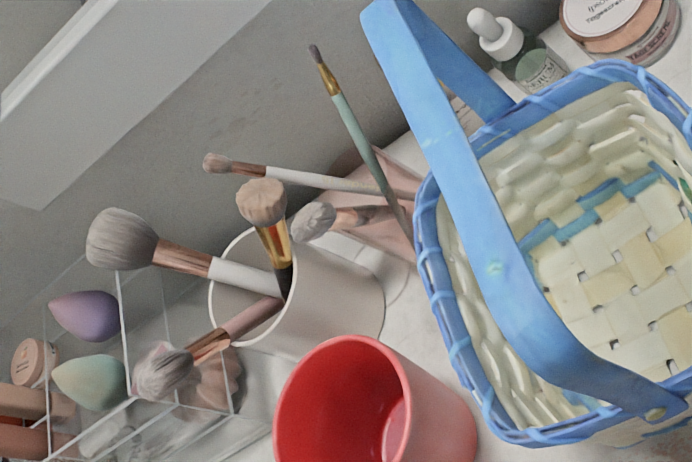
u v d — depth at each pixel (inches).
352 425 22.82
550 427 15.22
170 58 21.09
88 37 20.02
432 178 19.34
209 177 27.93
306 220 18.59
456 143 13.21
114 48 20.45
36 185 23.81
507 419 16.21
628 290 20.24
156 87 21.78
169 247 23.80
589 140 19.34
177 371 20.99
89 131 22.54
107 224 23.21
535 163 19.71
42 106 21.47
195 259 23.90
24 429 24.74
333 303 23.35
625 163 19.89
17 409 25.14
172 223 29.52
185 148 26.53
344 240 27.09
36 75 20.83
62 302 25.00
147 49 20.70
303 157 28.13
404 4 16.16
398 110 27.24
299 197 29.88
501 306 11.53
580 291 20.88
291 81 25.14
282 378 27.05
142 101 22.07
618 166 19.94
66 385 23.73
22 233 28.19
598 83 17.93
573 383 12.07
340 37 24.14
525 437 15.51
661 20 20.82
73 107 21.72
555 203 20.65
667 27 21.08
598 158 19.79
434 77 13.93
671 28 21.20
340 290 23.61
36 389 25.85
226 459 27.60
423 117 13.80
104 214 23.44
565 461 20.07
